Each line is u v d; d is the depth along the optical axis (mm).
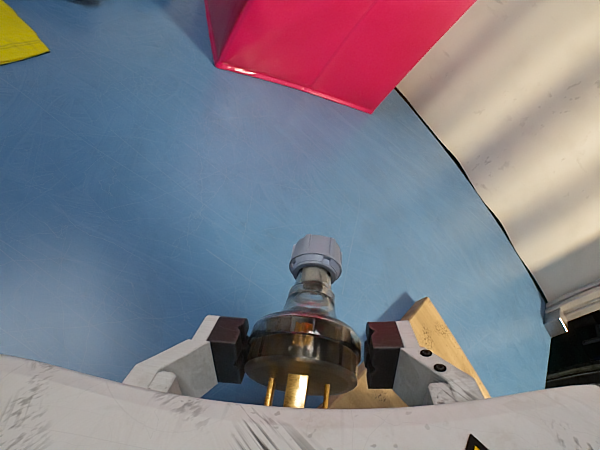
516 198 557
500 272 476
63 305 151
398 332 96
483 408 53
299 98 406
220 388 178
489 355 344
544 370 410
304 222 292
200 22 387
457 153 627
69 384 56
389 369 91
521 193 547
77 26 261
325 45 362
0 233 146
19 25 221
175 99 285
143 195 218
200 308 199
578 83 421
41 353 132
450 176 556
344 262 292
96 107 230
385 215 369
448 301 351
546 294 558
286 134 348
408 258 350
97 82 243
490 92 530
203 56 346
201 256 219
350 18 332
